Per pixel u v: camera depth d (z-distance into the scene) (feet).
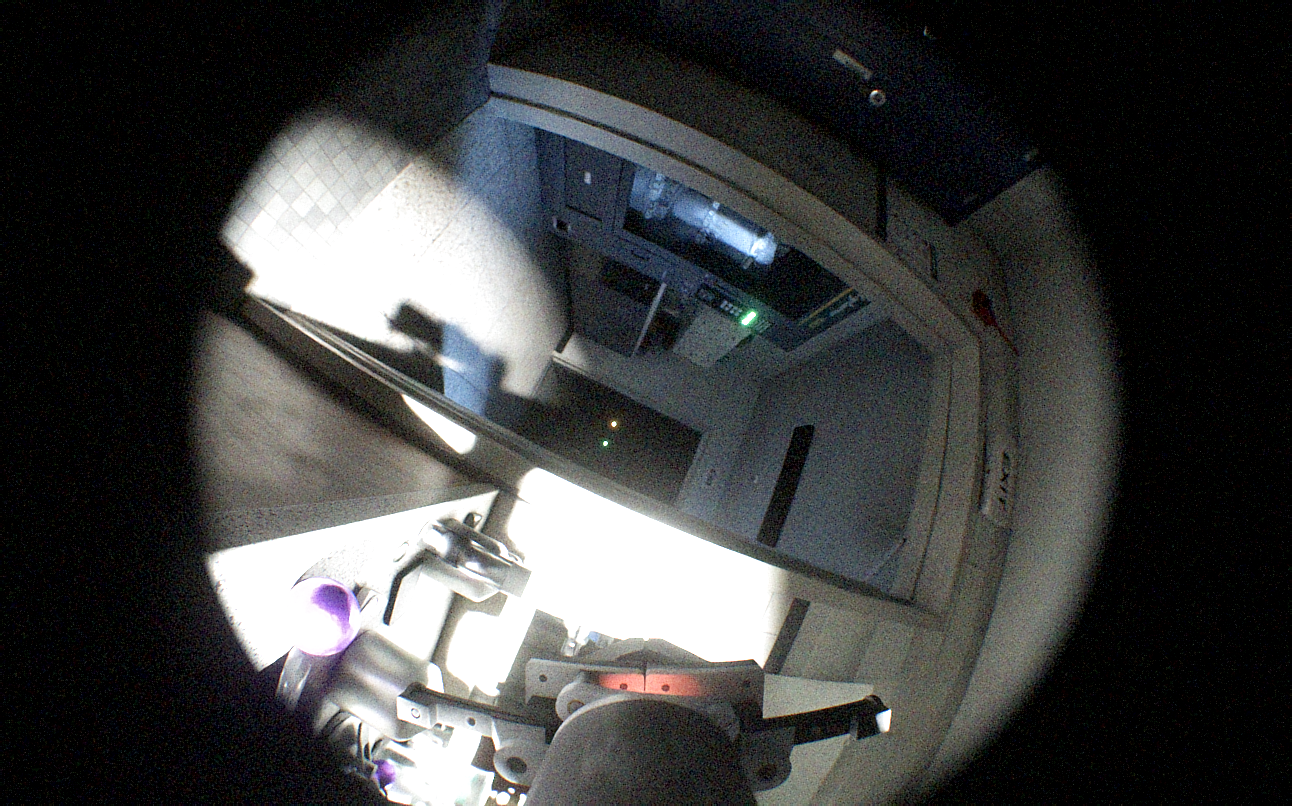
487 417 8.374
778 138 2.871
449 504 0.995
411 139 2.145
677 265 5.518
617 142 2.932
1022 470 2.891
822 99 2.701
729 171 2.865
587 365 12.303
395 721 0.470
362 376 1.588
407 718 0.223
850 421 7.198
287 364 1.326
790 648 1.910
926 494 3.082
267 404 0.684
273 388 0.841
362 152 1.758
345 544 0.468
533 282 7.145
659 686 0.294
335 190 1.735
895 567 4.288
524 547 1.637
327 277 2.112
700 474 12.524
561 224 5.757
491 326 6.218
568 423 27.516
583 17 2.786
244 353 0.907
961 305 3.168
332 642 0.312
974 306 3.218
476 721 0.243
